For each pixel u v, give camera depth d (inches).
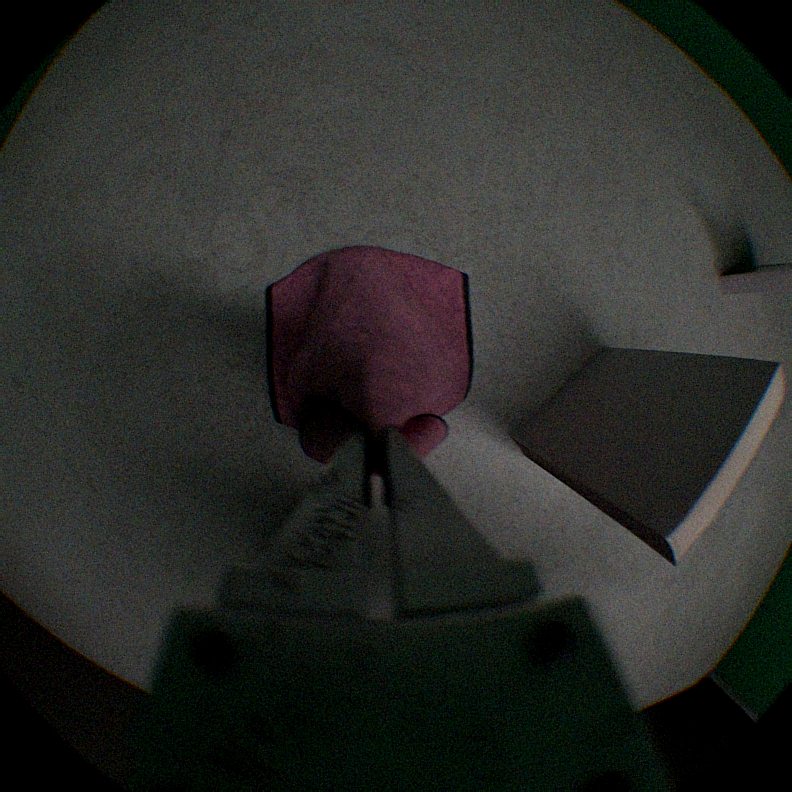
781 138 10.11
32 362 9.17
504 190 10.67
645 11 8.77
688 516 4.60
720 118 11.22
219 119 9.05
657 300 11.97
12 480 9.51
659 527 4.85
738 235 12.28
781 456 15.43
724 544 15.31
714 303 12.47
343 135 9.78
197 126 8.97
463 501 12.01
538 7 9.30
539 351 11.59
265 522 11.29
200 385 10.41
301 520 3.09
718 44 7.25
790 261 13.37
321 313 7.56
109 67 7.32
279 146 9.57
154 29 7.28
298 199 9.97
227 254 9.94
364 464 4.25
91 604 10.84
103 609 10.96
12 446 9.36
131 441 10.30
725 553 15.55
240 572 2.26
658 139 11.00
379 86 9.58
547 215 10.96
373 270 8.86
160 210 9.33
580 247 11.26
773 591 18.44
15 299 8.58
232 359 10.44
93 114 7.83
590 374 11.03
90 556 10.57
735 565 16.24
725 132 11.39
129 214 9.14
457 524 3.09
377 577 12.08
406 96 9.76
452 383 9.94
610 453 7.44
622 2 9.10
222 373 10.45
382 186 10.22
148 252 9.50
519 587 2.22
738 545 15.80
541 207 10.90
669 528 4.68
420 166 10.25
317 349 6.69
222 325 10.25
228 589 2.10
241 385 10.58
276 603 2.06
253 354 10.50
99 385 9.85
